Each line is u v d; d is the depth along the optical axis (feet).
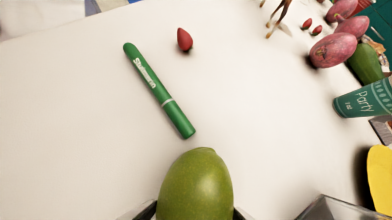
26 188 0.260
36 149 0.283
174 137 0.397
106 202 0.294
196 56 0.543
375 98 0.623
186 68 0.503
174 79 0.467
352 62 1.076
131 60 0.395
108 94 0.372
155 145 0.371
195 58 0.537
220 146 0.442
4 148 0.267
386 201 0.667
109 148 0.330
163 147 0.377
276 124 0.575
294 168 0.526
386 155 0.758
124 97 0.385
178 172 0.233
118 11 0.480
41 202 0.260
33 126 0.294
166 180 0.241
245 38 0.718
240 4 0.828
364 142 0.796
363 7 1.391
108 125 0.346
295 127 0.614
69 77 0.352
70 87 0.345
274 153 0.516
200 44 0.575
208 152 0.278
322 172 0.576
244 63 0.640
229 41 0.657
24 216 0.247
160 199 0.224
